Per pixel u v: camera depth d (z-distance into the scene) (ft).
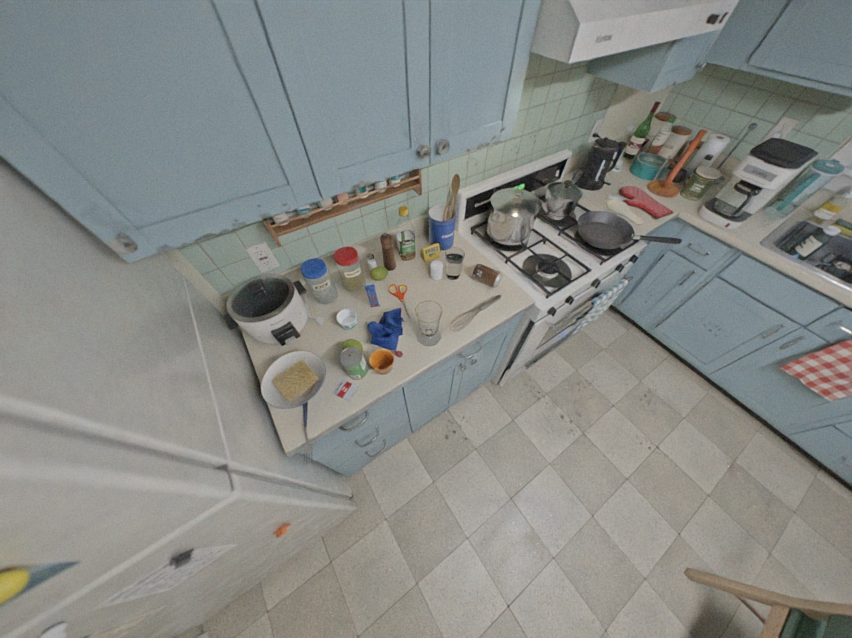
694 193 5.075
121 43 1.261
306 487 3.052
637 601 4.283
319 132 1.907
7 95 1.192
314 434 2.761
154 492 1.250
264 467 2.270
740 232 4.659
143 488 1.194
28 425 0.903
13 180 1.367
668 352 6.777
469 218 4.522
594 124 5.174
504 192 4.153
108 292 1.593
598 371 6.468
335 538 4.672
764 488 5.164
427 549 4.605
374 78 1.896
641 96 5.442
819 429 4.874
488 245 4.534
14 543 0.995
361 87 1.889
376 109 2.032
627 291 6.671
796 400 4.971
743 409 6.000
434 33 1.892
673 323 6.075
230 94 1.563
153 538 1.520
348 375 3.108
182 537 1.709
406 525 4.783
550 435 5.650
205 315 2.798
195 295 2.827
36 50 1.160
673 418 5.874
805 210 5.021
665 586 4.384
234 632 4.046
